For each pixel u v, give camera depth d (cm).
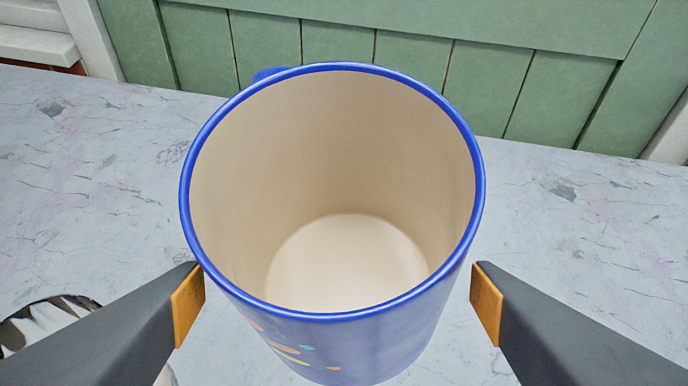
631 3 60.5
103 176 58.0
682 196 59.7
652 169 63.0
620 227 55.7
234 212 15.9
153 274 48.6
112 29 79.0
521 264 51.3
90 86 70.8
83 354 8.2
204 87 85.7
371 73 14.1
